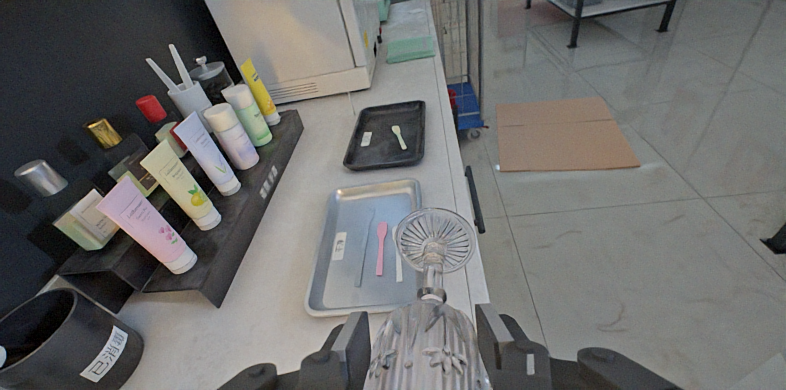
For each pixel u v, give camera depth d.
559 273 1.252
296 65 0.739
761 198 1.321
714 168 1.483
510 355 0.093
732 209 1.309
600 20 3.060
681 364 0.962
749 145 1.544
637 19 2.907
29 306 0.321
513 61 2.765
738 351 0.958
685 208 1.356
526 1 3.978
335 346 0.112
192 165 0.476
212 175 0.451
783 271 1.098
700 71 2.092
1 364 0.264
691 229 1.280
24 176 0.304
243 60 0.738
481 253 1.390
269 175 0.530
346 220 0.452
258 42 0.710
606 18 3.068
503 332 0.109
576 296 1.173
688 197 1.394
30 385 0.281
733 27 2.443
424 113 0.603
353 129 0.613
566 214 1.455
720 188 1.396
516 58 2.799
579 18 2.595
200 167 0.483
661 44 2.468
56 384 0.292
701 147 1.596
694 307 1.069
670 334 1.025
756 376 0.368
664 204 1.391
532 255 1.334
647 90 2.051
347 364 0.109
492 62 2.835
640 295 1.132
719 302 1.066
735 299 1.063
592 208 1.451
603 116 1.921
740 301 1.056
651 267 1.198
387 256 0.391
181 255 0.370
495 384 0.073
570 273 1.243
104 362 0.318
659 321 1.059
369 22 0.826
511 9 3.858
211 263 0.381
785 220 1.231
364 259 0.394
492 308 0.130
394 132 0.598
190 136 0.416
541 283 1.236
